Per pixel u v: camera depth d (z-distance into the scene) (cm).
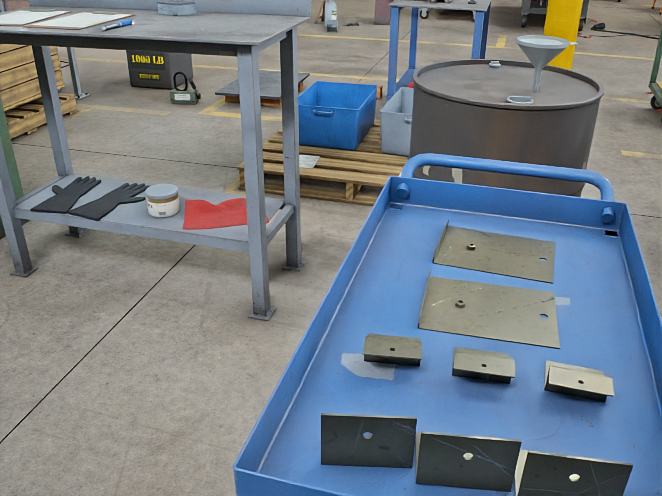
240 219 238.3
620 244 117.0
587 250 114.9
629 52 670.3
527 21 840.2
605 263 110.8
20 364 209.4
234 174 357.0
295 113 234.6
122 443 179.2
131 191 259.3
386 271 108.1
